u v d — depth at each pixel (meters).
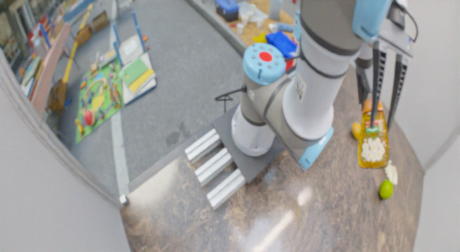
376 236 0.331
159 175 0.450
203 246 0.366
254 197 0.425
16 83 0.081
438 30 0.180
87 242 0.192
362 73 0.308
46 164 0.148
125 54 2.011
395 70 0.188
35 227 0.084
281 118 0.275
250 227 0.389
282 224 0.389
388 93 0.565
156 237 0.368
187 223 0.391
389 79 0.537
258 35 1.982
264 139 0.410
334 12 0.093
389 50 0.486
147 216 0.392
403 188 0.387
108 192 0.341
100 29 2.706
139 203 0.407
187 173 0.456
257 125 0.385
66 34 1.538
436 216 0.191
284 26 2.040
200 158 0.474
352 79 0.672
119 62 1.995
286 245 0.362
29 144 0.112
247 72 0.309
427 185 0.330
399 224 0.325
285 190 0.432
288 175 0.452
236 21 2.154
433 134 0.323
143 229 0.374
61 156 0.189
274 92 0.290
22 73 0.815
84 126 1.473
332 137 0.511
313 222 0.385
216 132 0.486
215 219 0.398
